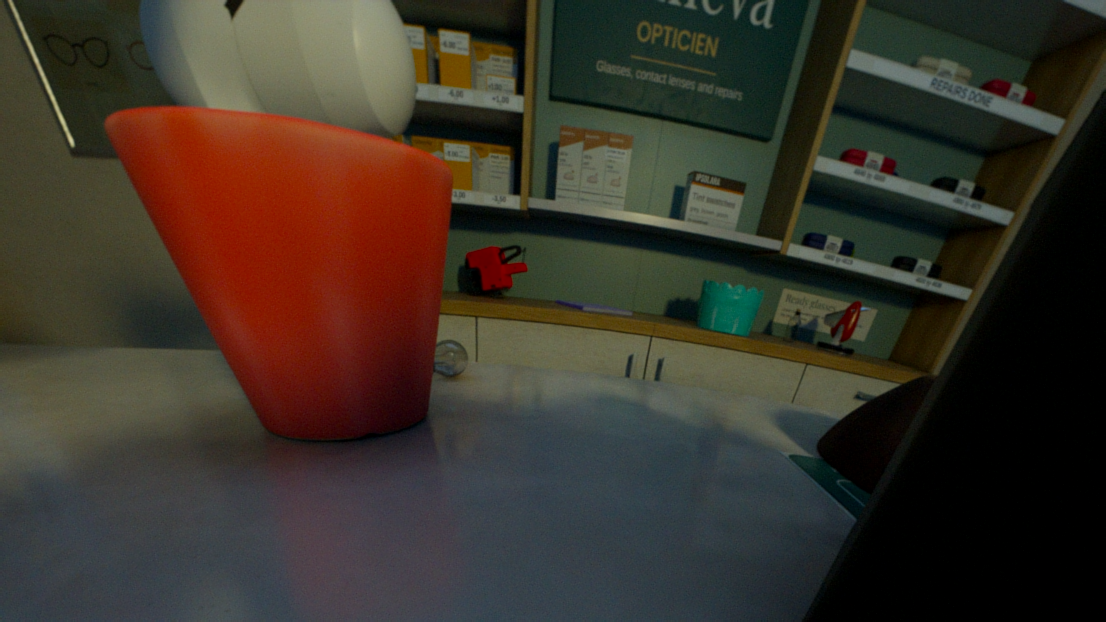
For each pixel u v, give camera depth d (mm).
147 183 102
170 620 84
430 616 94
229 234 108
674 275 1342
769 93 1013
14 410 169
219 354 281
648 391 292
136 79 952
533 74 872
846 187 1070
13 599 82
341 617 91
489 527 125
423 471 150
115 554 98
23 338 1337
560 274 1334
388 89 309
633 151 1117
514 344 1138
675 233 1166
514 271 1145
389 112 323
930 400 66
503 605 99
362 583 100
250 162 97
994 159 1082
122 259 1217
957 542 58
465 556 113
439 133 1073
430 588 101
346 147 102
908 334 1421
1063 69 900
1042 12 813
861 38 952
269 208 105
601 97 1018
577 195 1094
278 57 285
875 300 1386
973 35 928
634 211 1218
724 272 1336
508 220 1225
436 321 166
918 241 1261
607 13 910
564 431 200
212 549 104
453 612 96
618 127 1080
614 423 219
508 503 137
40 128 995
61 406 177
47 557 94
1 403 175
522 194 1021
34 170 1051
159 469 136
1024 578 55
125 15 876
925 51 964
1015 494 51
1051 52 919
